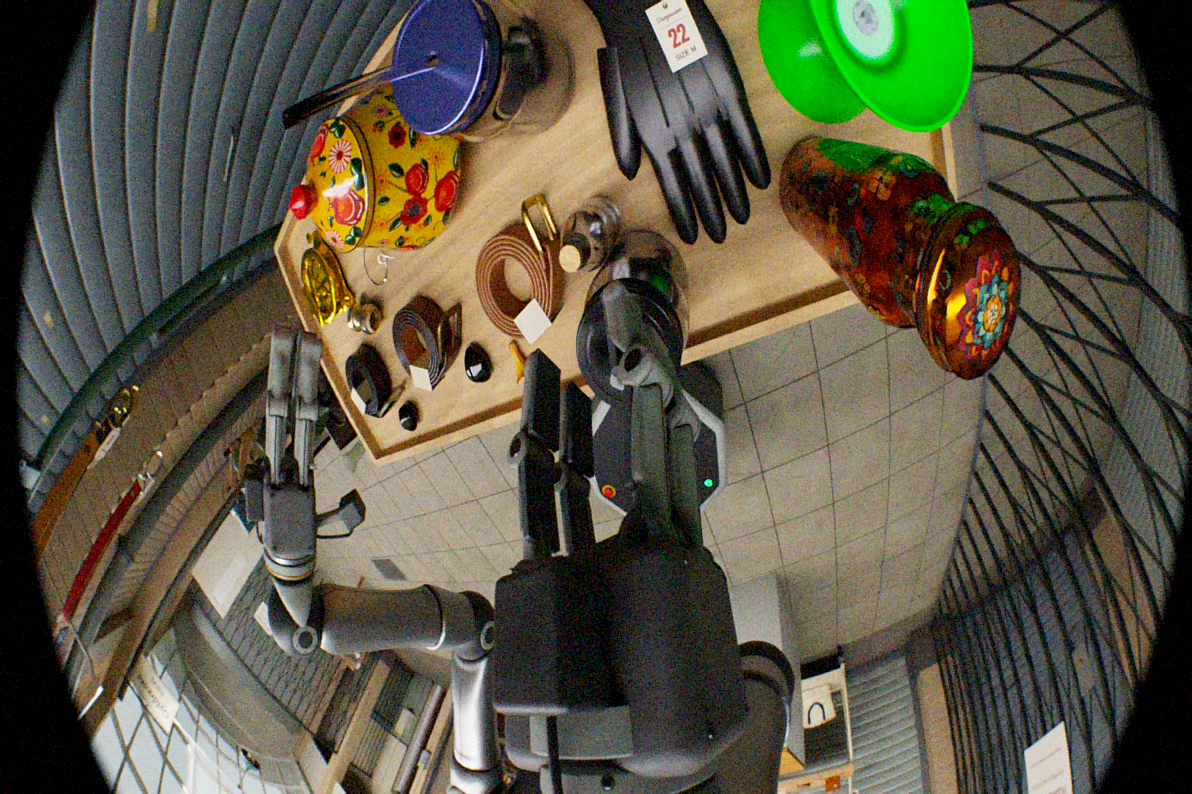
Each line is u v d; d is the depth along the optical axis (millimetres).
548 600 85
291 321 992
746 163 241
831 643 1855
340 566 3655
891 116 125
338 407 1217
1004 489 750
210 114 253
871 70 136
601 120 272
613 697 81
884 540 1366
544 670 75
